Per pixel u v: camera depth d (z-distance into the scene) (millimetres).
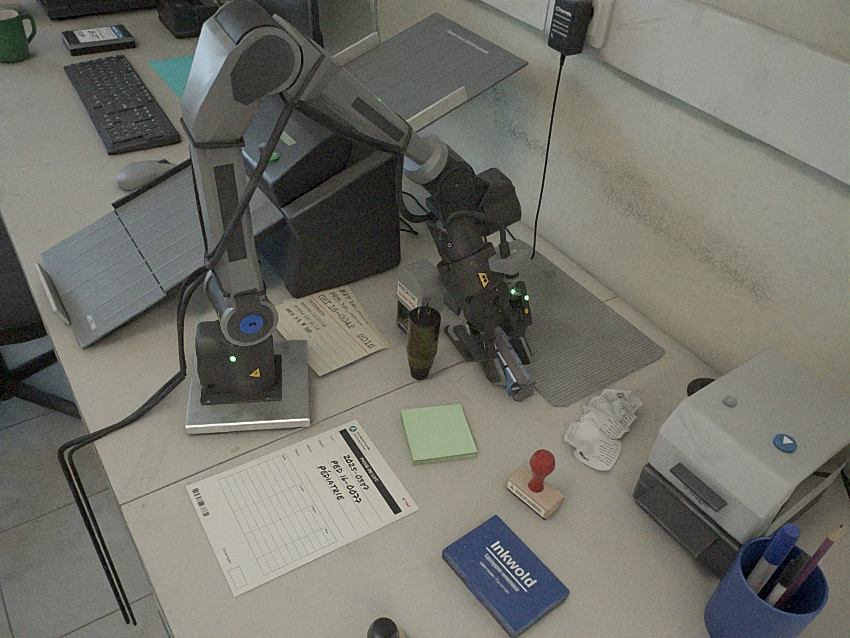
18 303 1404
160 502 767
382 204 1017
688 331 1025
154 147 1353
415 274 925
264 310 777
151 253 1002
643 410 924
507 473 831
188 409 844
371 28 1475
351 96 692
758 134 816
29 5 1895
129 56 1676
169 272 969
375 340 980
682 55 866
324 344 968
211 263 678
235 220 639
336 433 857
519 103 1171
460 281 873
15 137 1345
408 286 939
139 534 736
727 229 916
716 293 963
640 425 904
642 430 898
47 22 1809
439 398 914
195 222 1023
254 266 750
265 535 746
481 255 866
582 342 1012
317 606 692
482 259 867
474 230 874
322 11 1625
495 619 692
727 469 691
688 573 749
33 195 1199
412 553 744
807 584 664
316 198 954
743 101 818
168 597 687
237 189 692
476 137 1296
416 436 851
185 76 1609
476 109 1270
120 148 1318
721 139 882
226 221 708
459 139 1342
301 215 947
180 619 672
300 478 804
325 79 659
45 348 1966
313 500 783
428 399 911
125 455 810
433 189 812
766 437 699
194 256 978
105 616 1416
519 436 876
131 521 747
